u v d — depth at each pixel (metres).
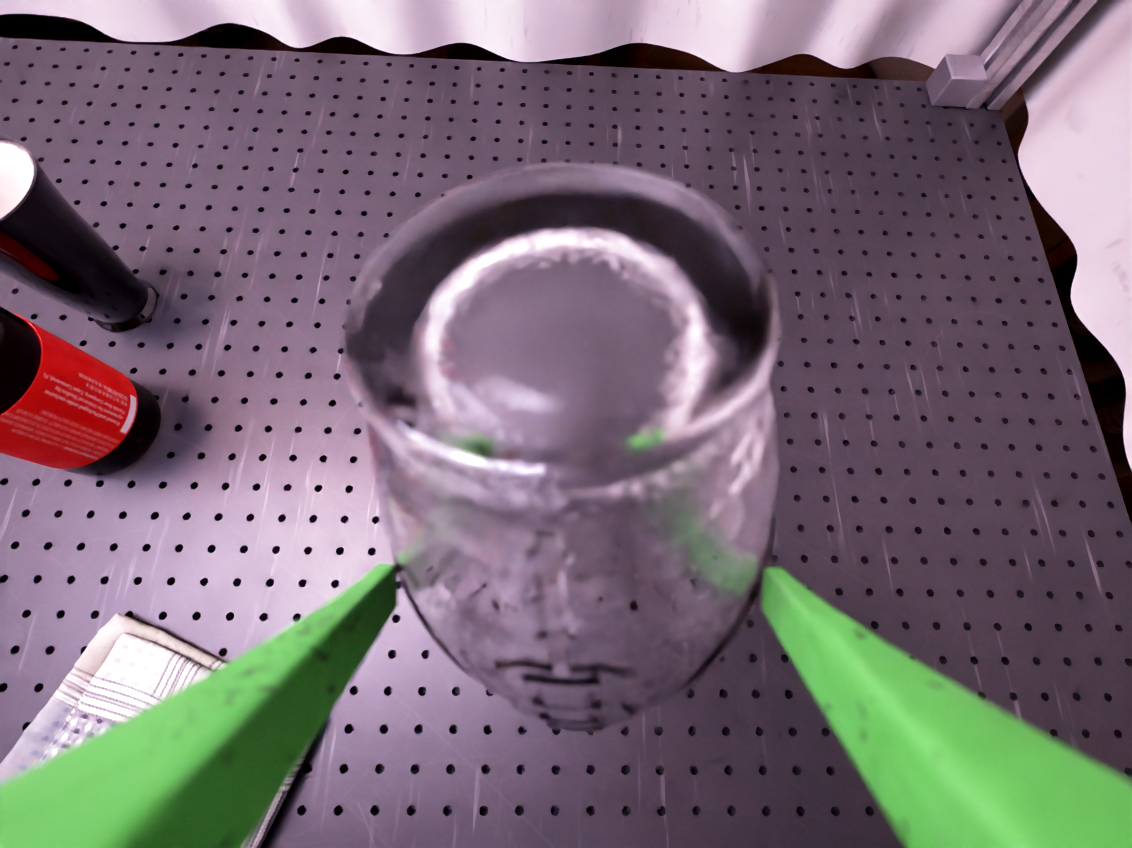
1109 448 1.223
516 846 0.379
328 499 0.451
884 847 0.388
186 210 0.537
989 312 0.536
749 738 0.407
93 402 0.392
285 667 0.073
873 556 0.454
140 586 0.424
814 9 0.590
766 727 0.409
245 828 0.062
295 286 0.514
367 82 0.600
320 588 0.429
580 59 1.714
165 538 0.436
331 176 0.557
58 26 0.687
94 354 0.484
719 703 0.413
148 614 0.418
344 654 0.088
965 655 0.432
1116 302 0.504
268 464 0.459
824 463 0.479
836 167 0.588
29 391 0.346
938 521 0.466
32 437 0.367
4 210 0.413
